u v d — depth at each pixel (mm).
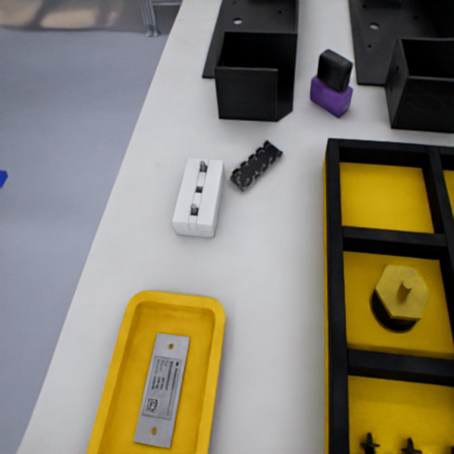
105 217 462
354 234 375
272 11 684
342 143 442
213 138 524
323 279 400
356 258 388
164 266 420
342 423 286
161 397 342
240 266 415
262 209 454
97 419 325
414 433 300
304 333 371
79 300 404
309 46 627
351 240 376
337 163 426
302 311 383
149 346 371
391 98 517
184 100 571
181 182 485
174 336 372
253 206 457
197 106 562
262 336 372
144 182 488
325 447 311
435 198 398
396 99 492
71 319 393
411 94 468
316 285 397
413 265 379
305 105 549
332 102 519
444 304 355
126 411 340
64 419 341
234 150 510
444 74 525
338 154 433
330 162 427
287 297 392
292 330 373
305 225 438
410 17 652
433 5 646
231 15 685
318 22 665
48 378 361
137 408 341
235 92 505
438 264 378
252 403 340
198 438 313
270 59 550
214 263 419
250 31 524
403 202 421
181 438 326
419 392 316
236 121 540
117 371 346
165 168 499
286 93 558
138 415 337
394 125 507
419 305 325
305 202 456
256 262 416
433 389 316
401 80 473
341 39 633
